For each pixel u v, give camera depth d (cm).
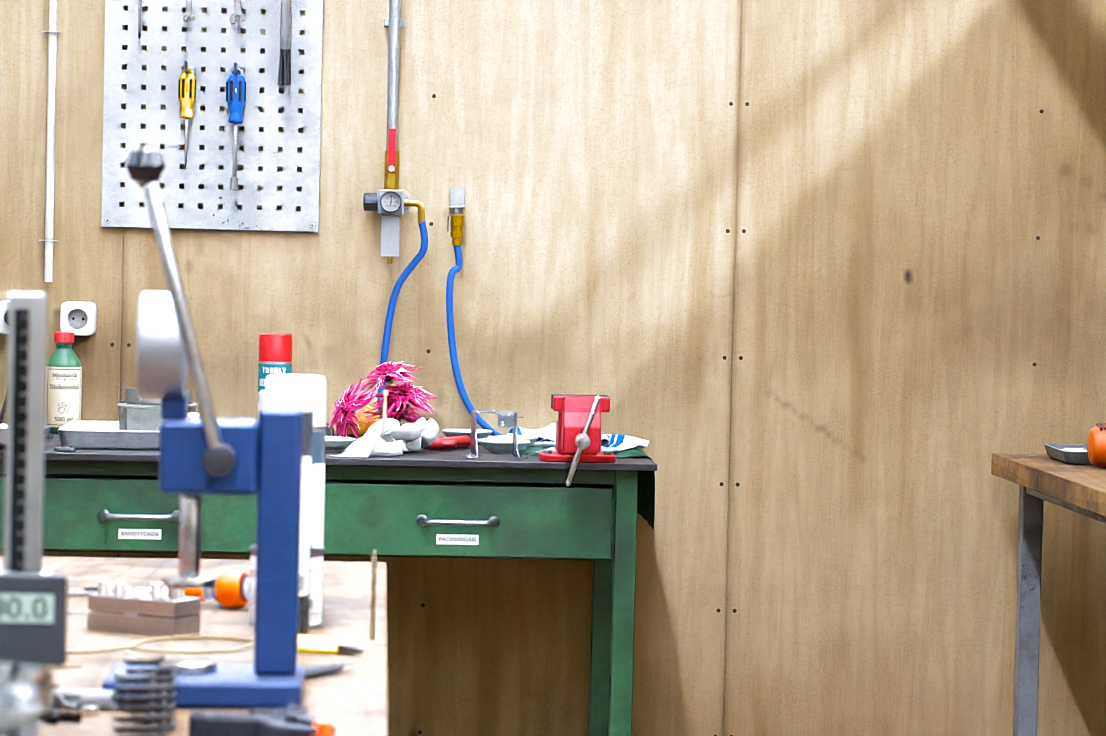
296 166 628.8
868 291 637.2
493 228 632.9
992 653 641.1
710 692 638.4
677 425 636.2
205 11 628.5
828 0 634.8
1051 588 641.2
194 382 260.2
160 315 261.3
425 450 594.4
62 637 208.2
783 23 634.5
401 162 631.5
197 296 630.3
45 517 568.8
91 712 254.4
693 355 635.9
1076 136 638.3
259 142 628.2
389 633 634.6
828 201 636.2
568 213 633.6
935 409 638.7
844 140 635.9
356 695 269.8
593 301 634.4
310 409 304.5
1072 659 641.9
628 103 633.4
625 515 575.6
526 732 636.7
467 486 572.5
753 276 635.9
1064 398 640.0
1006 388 639.3
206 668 264.4
